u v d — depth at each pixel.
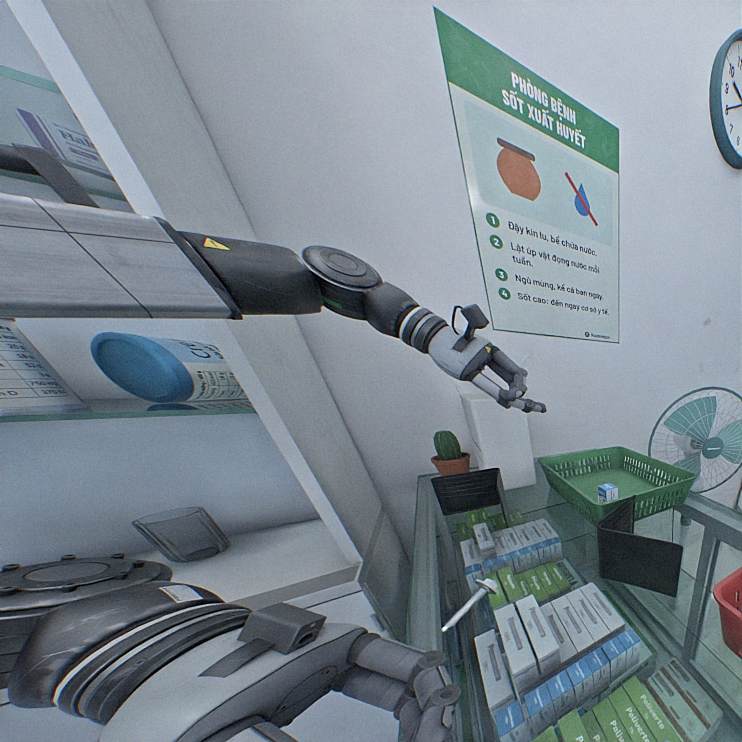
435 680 0.169
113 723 0.115
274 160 0.449
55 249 0.176
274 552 0.502
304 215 0.485
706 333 1.178
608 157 0.722
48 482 0.421
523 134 0.610
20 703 0.125
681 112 0.790
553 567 0.602
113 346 0.346
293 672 0.146
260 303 0.251
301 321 0.526
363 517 0.544
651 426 1.189
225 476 0.522
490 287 0.676
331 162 0.481
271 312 0.264
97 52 0.251
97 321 0.398
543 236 0.702
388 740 0.586
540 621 0.416
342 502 0.471
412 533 0.781
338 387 0.587
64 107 0.339
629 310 0.924
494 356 0.385
